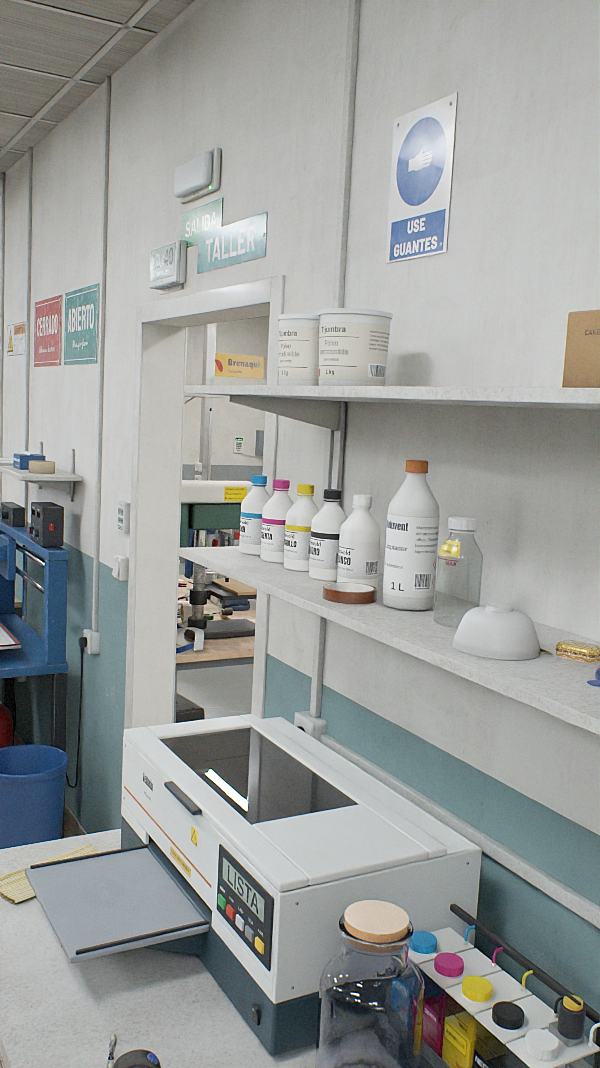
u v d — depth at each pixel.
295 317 1.805
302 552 1.878
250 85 2.439
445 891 1.544
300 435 2.243
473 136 1.671
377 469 1.959
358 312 1.658
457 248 1.716
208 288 2.698
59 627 3.779
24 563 4.472
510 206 1.591
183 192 2.737
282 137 2.293
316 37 2.142
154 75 3.043
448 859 1.537
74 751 4.028
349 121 2.005
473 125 1.671
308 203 2.188
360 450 2.014
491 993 1.350
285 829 1.567
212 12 2.639
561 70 1.483
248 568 1.894
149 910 1.654
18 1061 1.404
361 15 1.978
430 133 1.774
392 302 1.900
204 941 1.640
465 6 1.683
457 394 1.243
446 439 1.755
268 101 2.353
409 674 1.873
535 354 1.546
